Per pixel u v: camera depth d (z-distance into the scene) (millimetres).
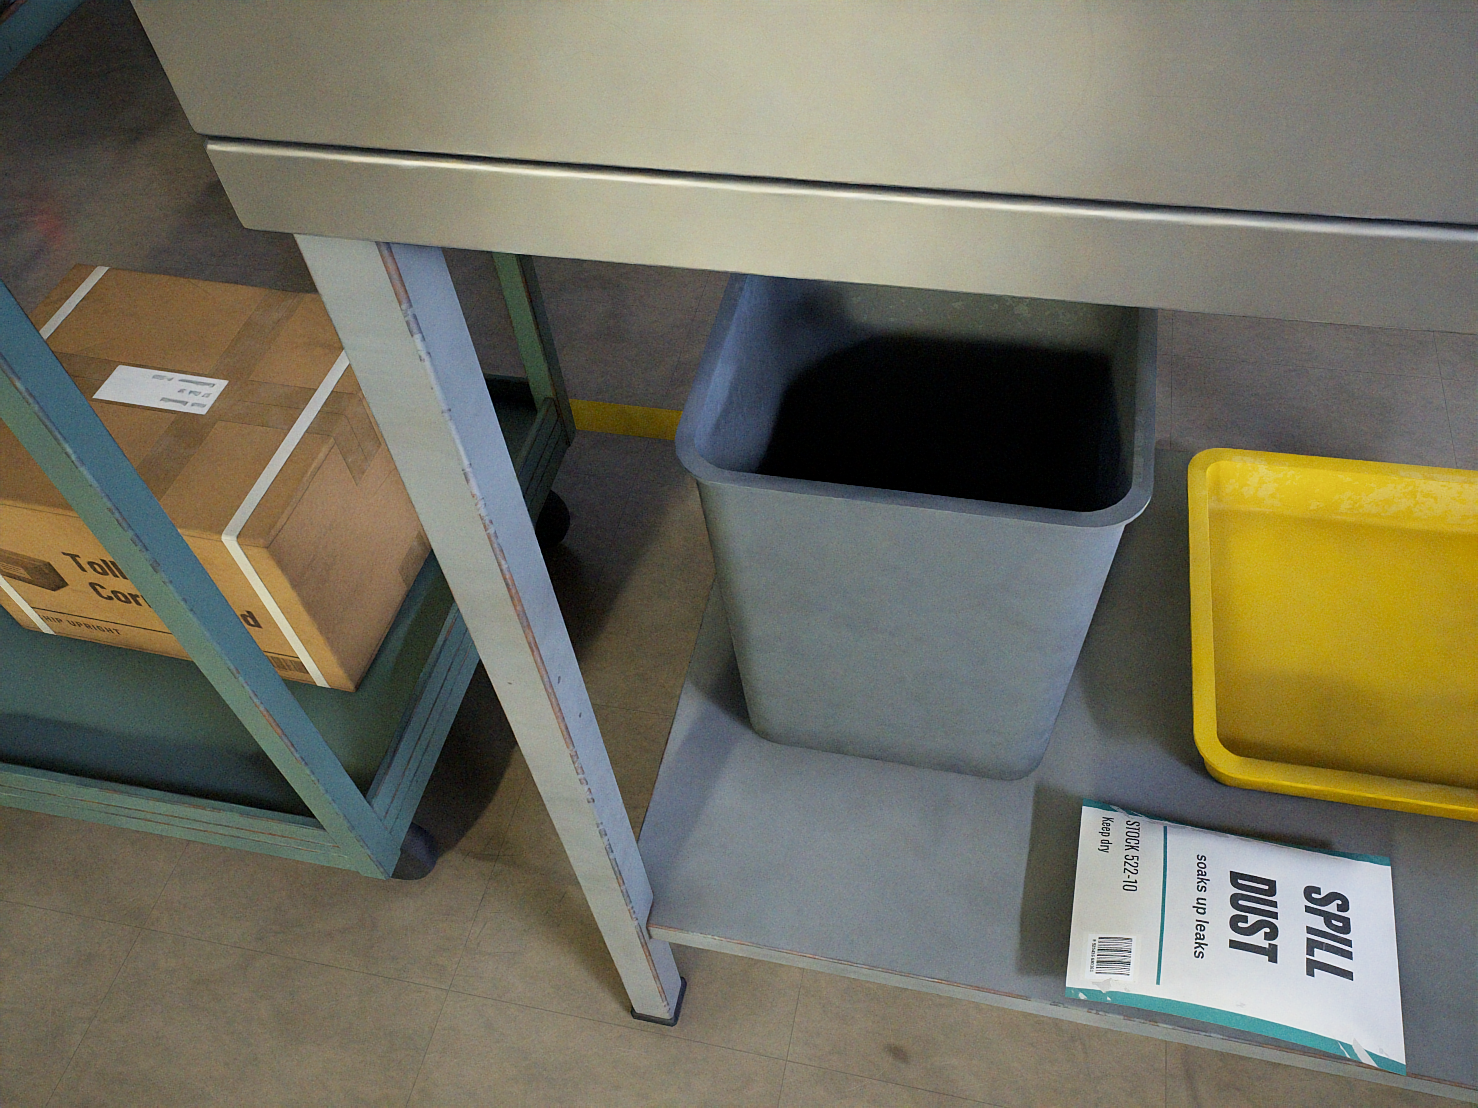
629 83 318
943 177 320
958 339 911
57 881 1164
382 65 330
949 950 862
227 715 1051
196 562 697
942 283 347
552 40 313
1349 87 279
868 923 878
